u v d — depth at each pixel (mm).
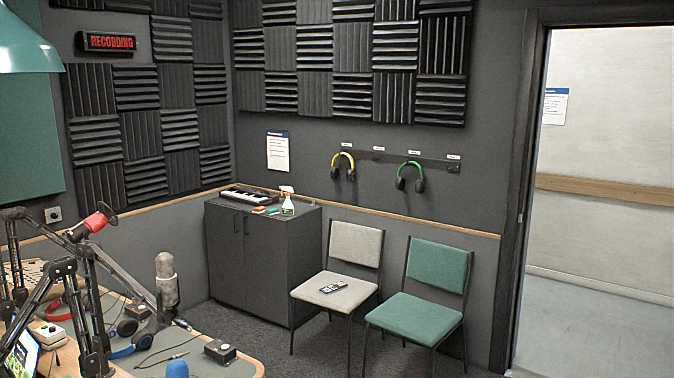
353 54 2972
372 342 3194
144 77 3009
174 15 3112
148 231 3220
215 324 3406
